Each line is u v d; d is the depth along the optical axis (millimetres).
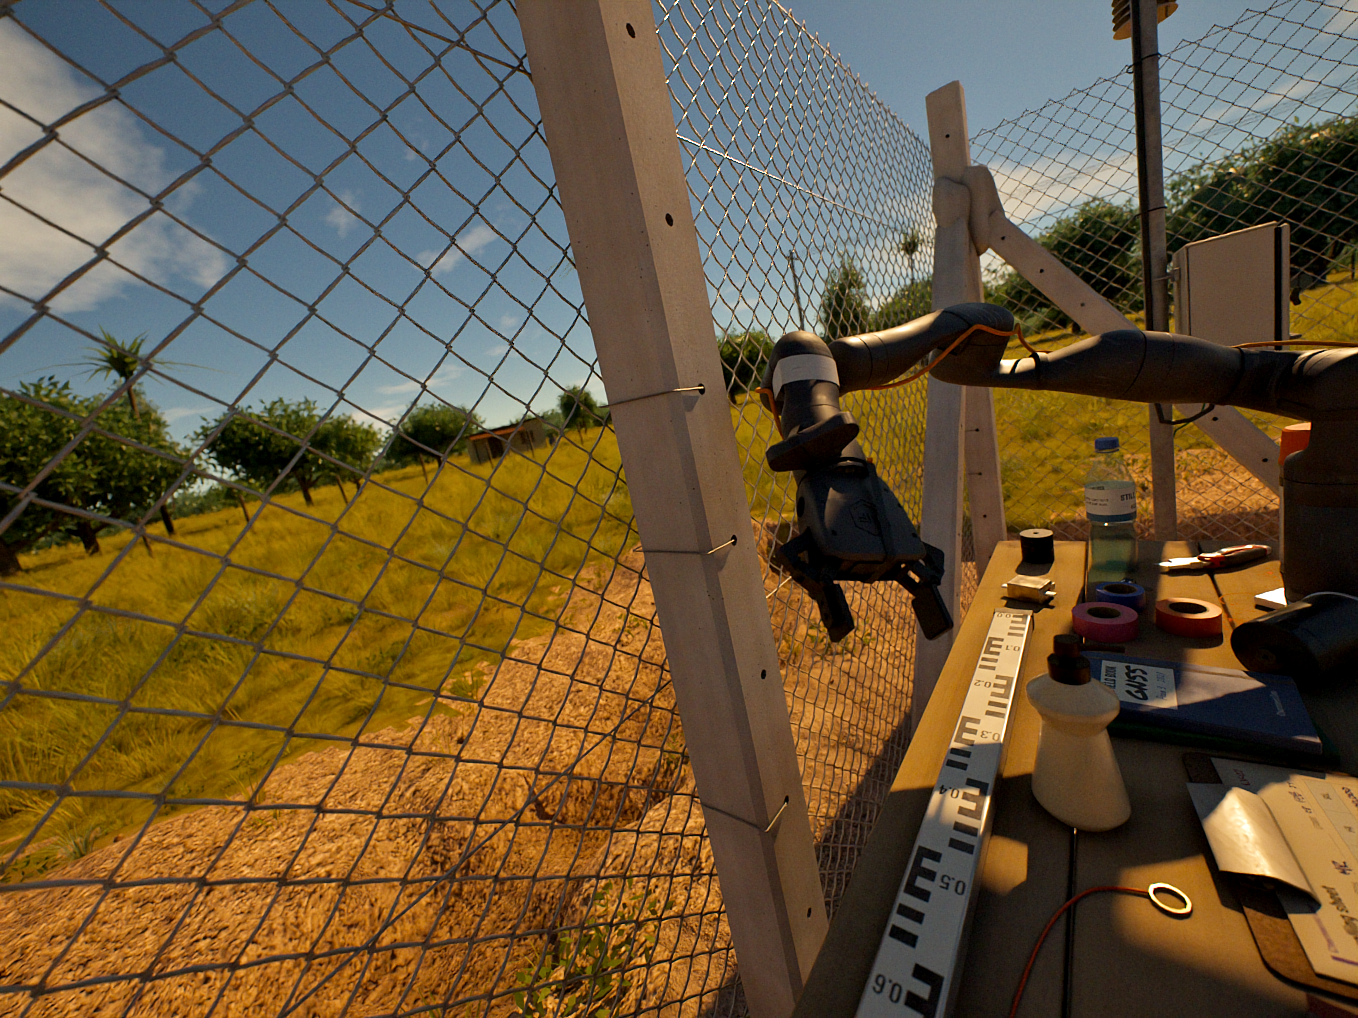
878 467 6012
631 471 665
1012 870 448
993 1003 361
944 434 1759
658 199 584
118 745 2944
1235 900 391
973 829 465
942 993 352
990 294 36340
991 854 466
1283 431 765
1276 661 571
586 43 537
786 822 732
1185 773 504
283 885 393
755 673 689
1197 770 500
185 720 3134
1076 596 866
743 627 673
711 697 684
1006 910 418
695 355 622
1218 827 429
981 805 487
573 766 603
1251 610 729
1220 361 668
